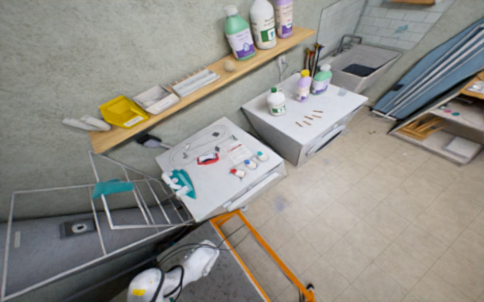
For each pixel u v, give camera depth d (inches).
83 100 25.50
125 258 52.19
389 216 54.94
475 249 46.87
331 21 46.07
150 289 21.55
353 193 60.91
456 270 45.27
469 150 57.23
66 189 36.62
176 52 28.18
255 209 64.14
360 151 69.51
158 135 40.58
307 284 49.25
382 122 75.36
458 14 38.78
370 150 68.95
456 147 58.58
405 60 54.29
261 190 43.73
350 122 78.54
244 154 37.17
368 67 60.70
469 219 50.77
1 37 16.95
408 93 57.48
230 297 29.54
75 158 32.17
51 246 29.23
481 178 56.18
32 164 28.29
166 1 22.38
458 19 39.41
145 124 26.81
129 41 23.31
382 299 44.78
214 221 39.32
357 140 72.61
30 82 20.64
